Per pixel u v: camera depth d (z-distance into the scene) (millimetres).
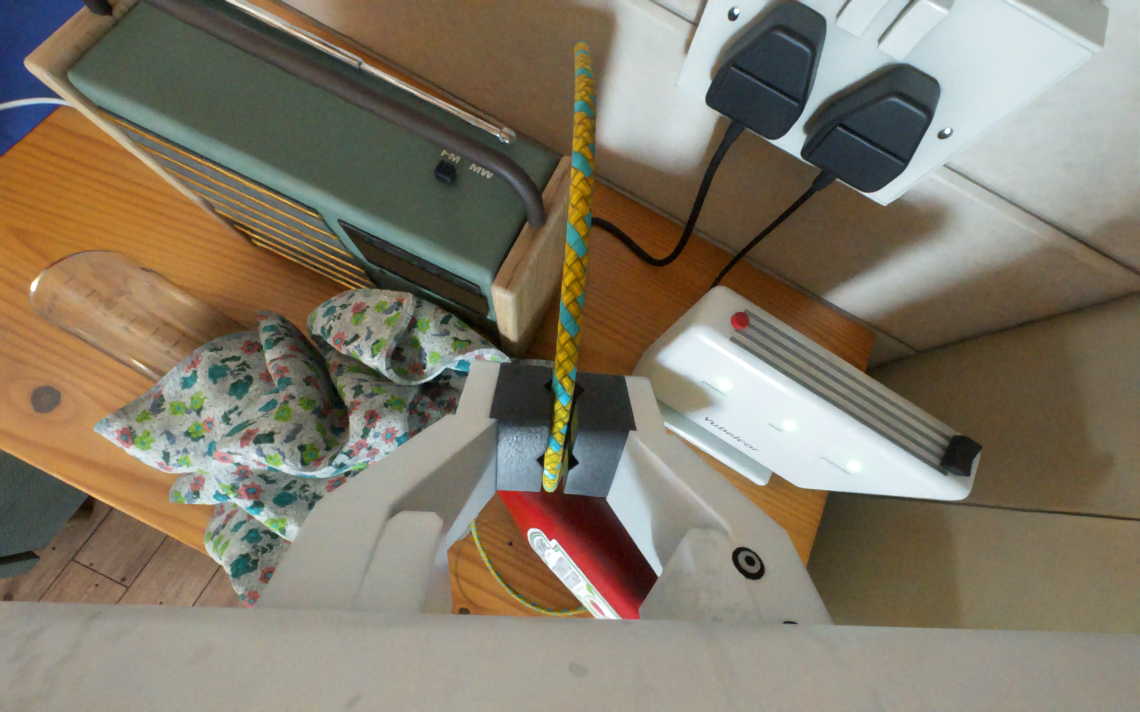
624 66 258
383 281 242
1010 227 235
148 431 207
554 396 65
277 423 185
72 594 872
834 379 190
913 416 192
